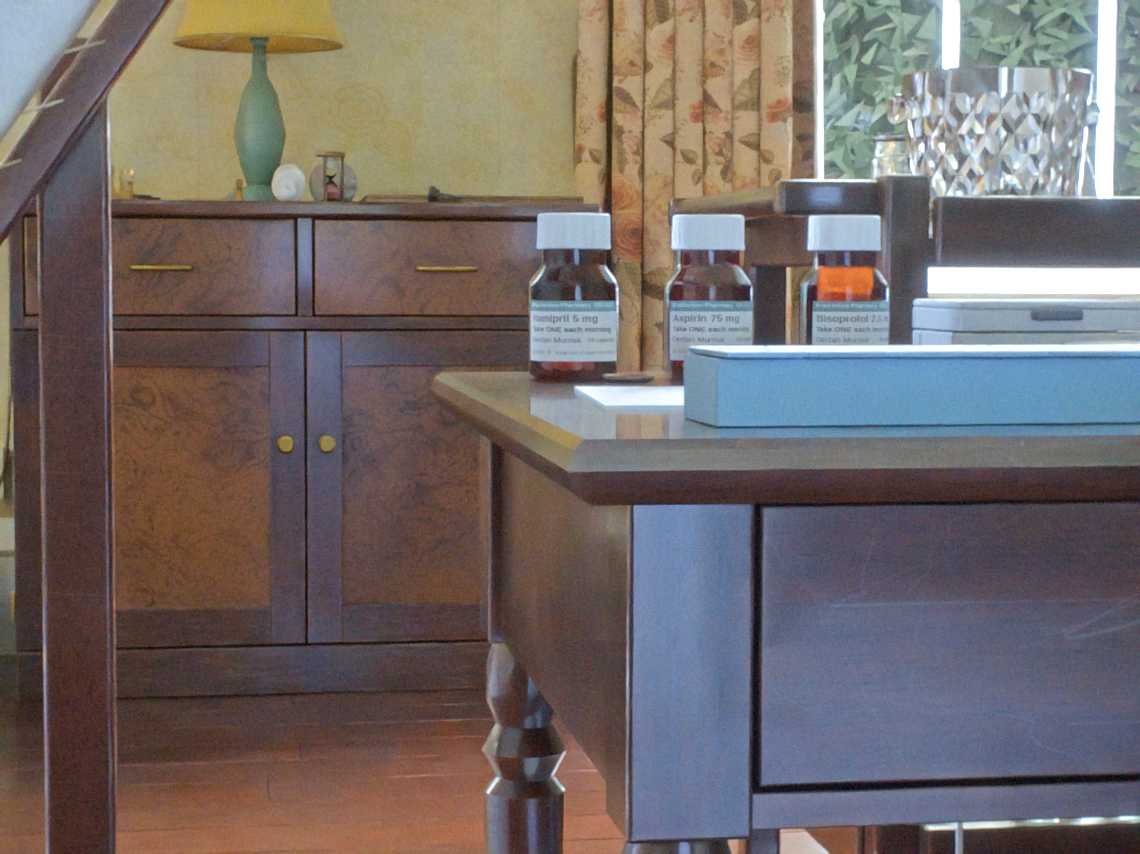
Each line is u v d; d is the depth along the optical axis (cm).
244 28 351.4
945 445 65.4
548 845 104.3
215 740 310.5
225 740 310.6
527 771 103.9
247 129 362.0
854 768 68.1
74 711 123.9
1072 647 68.9
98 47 118.9
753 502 65.2
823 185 153.8
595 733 76.1
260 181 364.3
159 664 340.7
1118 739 69.4
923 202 153.2
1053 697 68.9
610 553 69.3
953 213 153.3
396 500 345.2
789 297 377.8
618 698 68.0
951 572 68.1
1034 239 154.4
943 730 68.4
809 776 67.9
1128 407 71.7
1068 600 68.8
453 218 342.6
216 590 341.8
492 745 104.4
